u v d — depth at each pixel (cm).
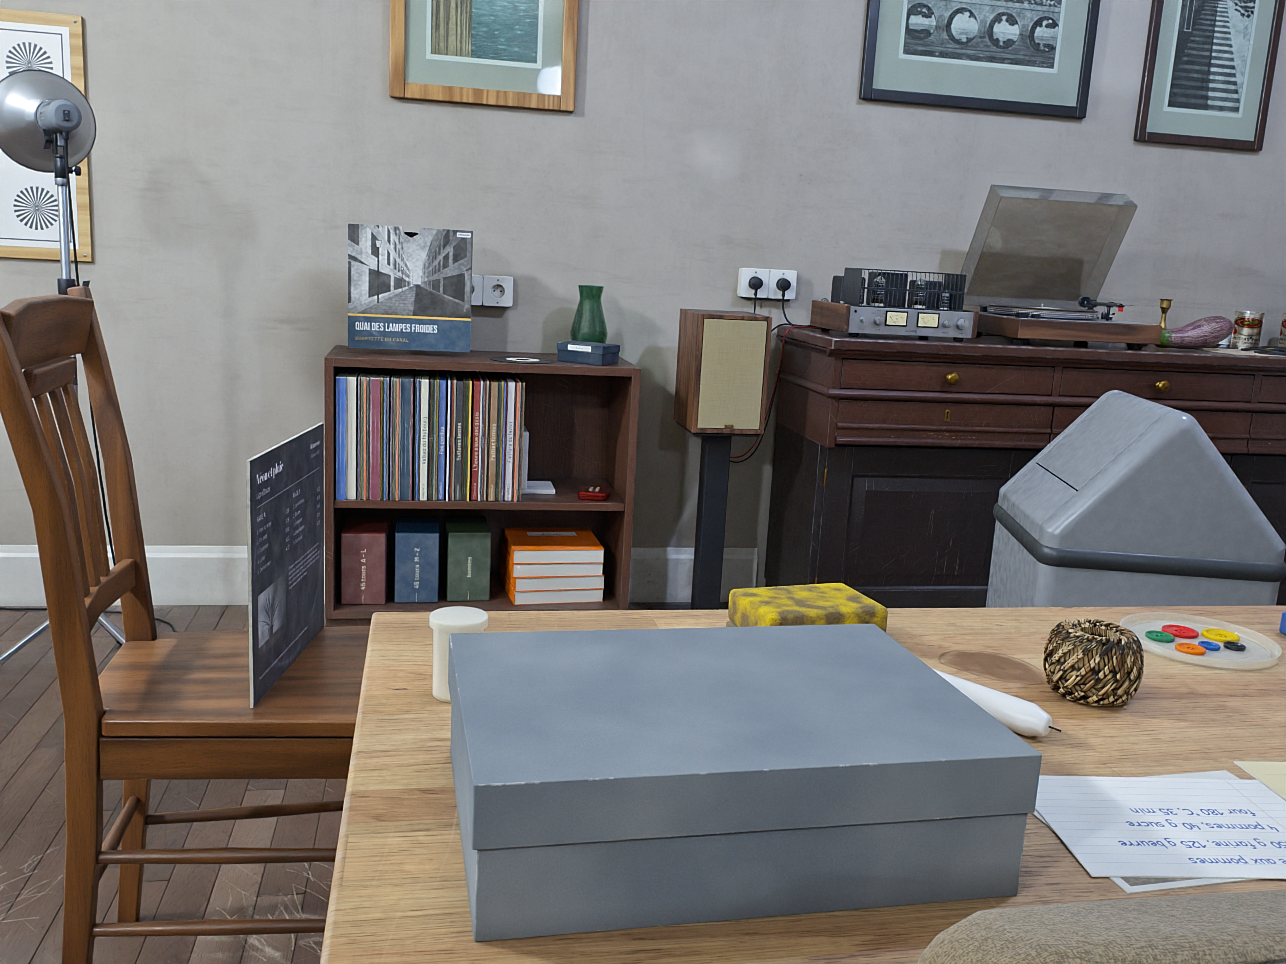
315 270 307.8
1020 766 49.6
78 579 132.4
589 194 317.7
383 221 308.6
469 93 303.8
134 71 289.5
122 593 154.9
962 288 299.9
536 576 305.4
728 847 47.3
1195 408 314.3
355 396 284.0
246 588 320.3
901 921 48.7
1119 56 339.2
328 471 284.1
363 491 289.2
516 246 316.8
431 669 74.6
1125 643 73.5
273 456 142.9
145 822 168.0
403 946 45.0
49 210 291.1
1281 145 355.4
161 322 303.0
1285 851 56.4
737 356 299.0
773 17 317.4
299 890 182.0
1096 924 35.4
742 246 329.1
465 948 45.1
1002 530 202.8
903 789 48.4
